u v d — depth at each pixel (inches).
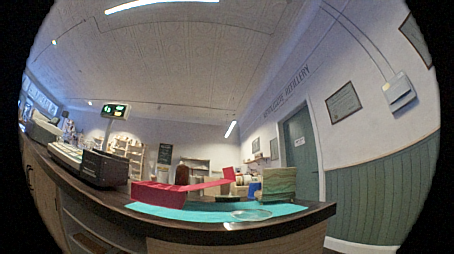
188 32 76.72
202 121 215.12
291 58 82.85
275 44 84.88
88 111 171.21
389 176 15.45
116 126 179.61
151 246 6.25
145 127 192.57
